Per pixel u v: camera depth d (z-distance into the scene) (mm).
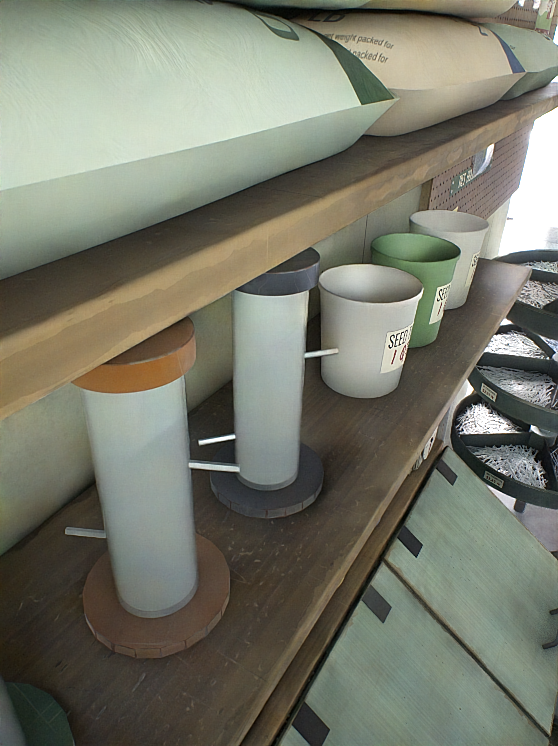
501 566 1319
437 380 787
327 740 884
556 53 831
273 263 249
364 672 983
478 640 1158
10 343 146
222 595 466
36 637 443
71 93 162
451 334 908
